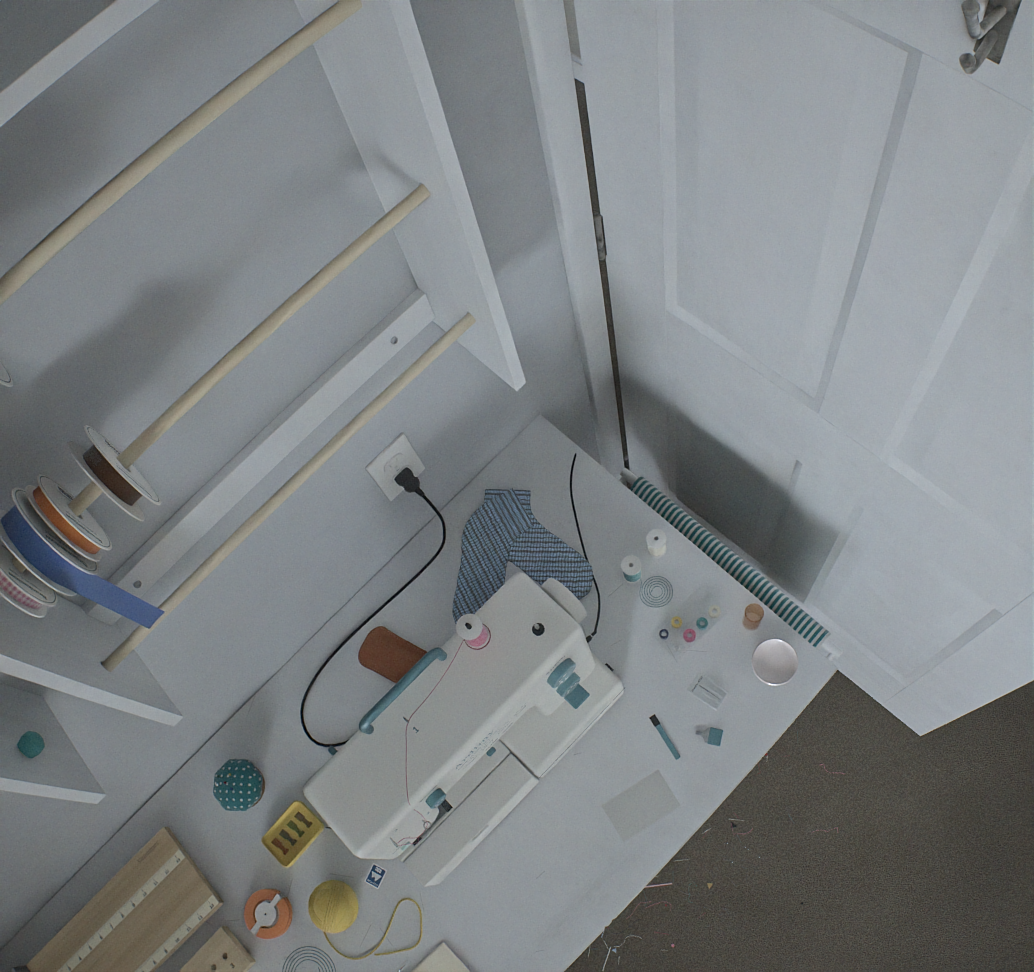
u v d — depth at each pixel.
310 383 0.966
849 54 0.668
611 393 1.592
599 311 1.349
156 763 1.232
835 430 1.153
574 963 1.778
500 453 1.430
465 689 0.995
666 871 1.830
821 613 1.760
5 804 1.003
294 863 1.217
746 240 0.981
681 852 1.841
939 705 1.624
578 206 1.112
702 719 1.226
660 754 1.215
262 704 1.317
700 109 0.860
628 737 1.230
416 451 1.235
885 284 0.853
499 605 1.028
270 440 0.954
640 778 1.206
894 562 1.323
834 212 0.834
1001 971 1.646
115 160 0.615
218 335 0.815
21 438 0.707
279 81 0.680
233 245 0.758
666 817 1.180
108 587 0.697
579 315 1.305
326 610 1.335
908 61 0.632
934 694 1.601
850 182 0.787
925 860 1.761
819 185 0.819
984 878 1.727
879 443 1.093
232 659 1.214
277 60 0.542
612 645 1.285
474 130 0.895
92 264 0.658
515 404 1.368
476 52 0.821
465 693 0.993
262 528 1.072
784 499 1.473
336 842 1.222
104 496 0.830
